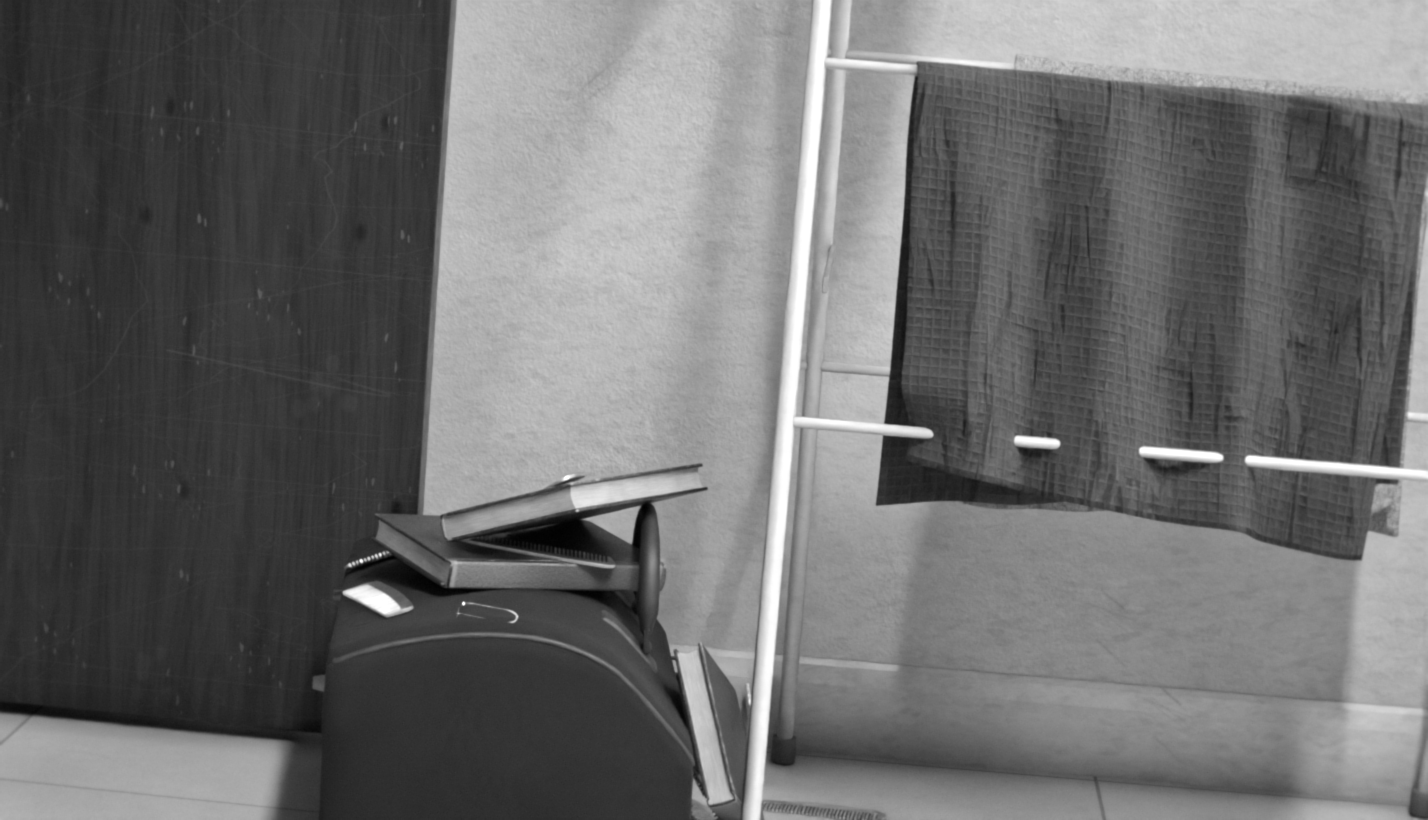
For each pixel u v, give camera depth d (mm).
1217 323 2265
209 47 2542
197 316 2578
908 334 2265
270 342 2578
